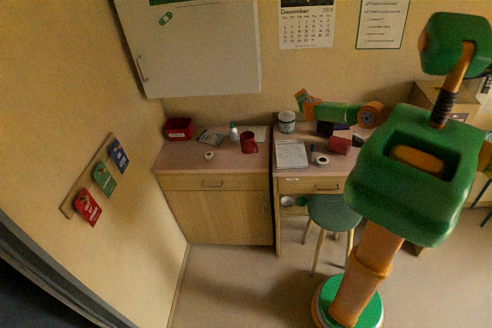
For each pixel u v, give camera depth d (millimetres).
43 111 731
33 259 710
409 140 655
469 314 1413
